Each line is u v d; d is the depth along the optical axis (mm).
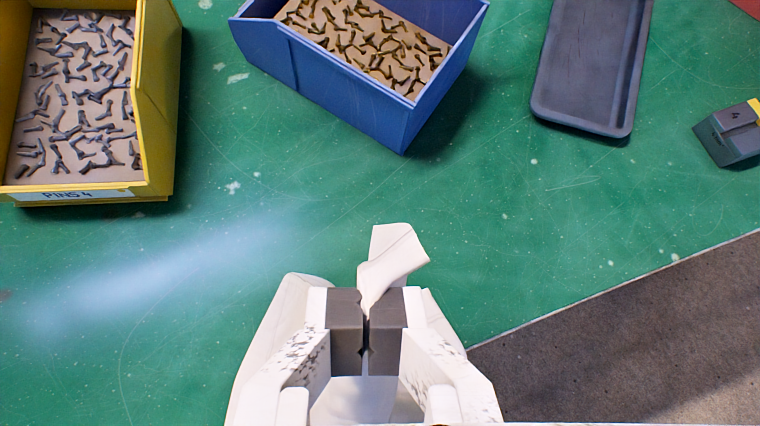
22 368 315
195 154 373
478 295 349
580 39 431
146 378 316
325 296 123
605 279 359
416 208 369
